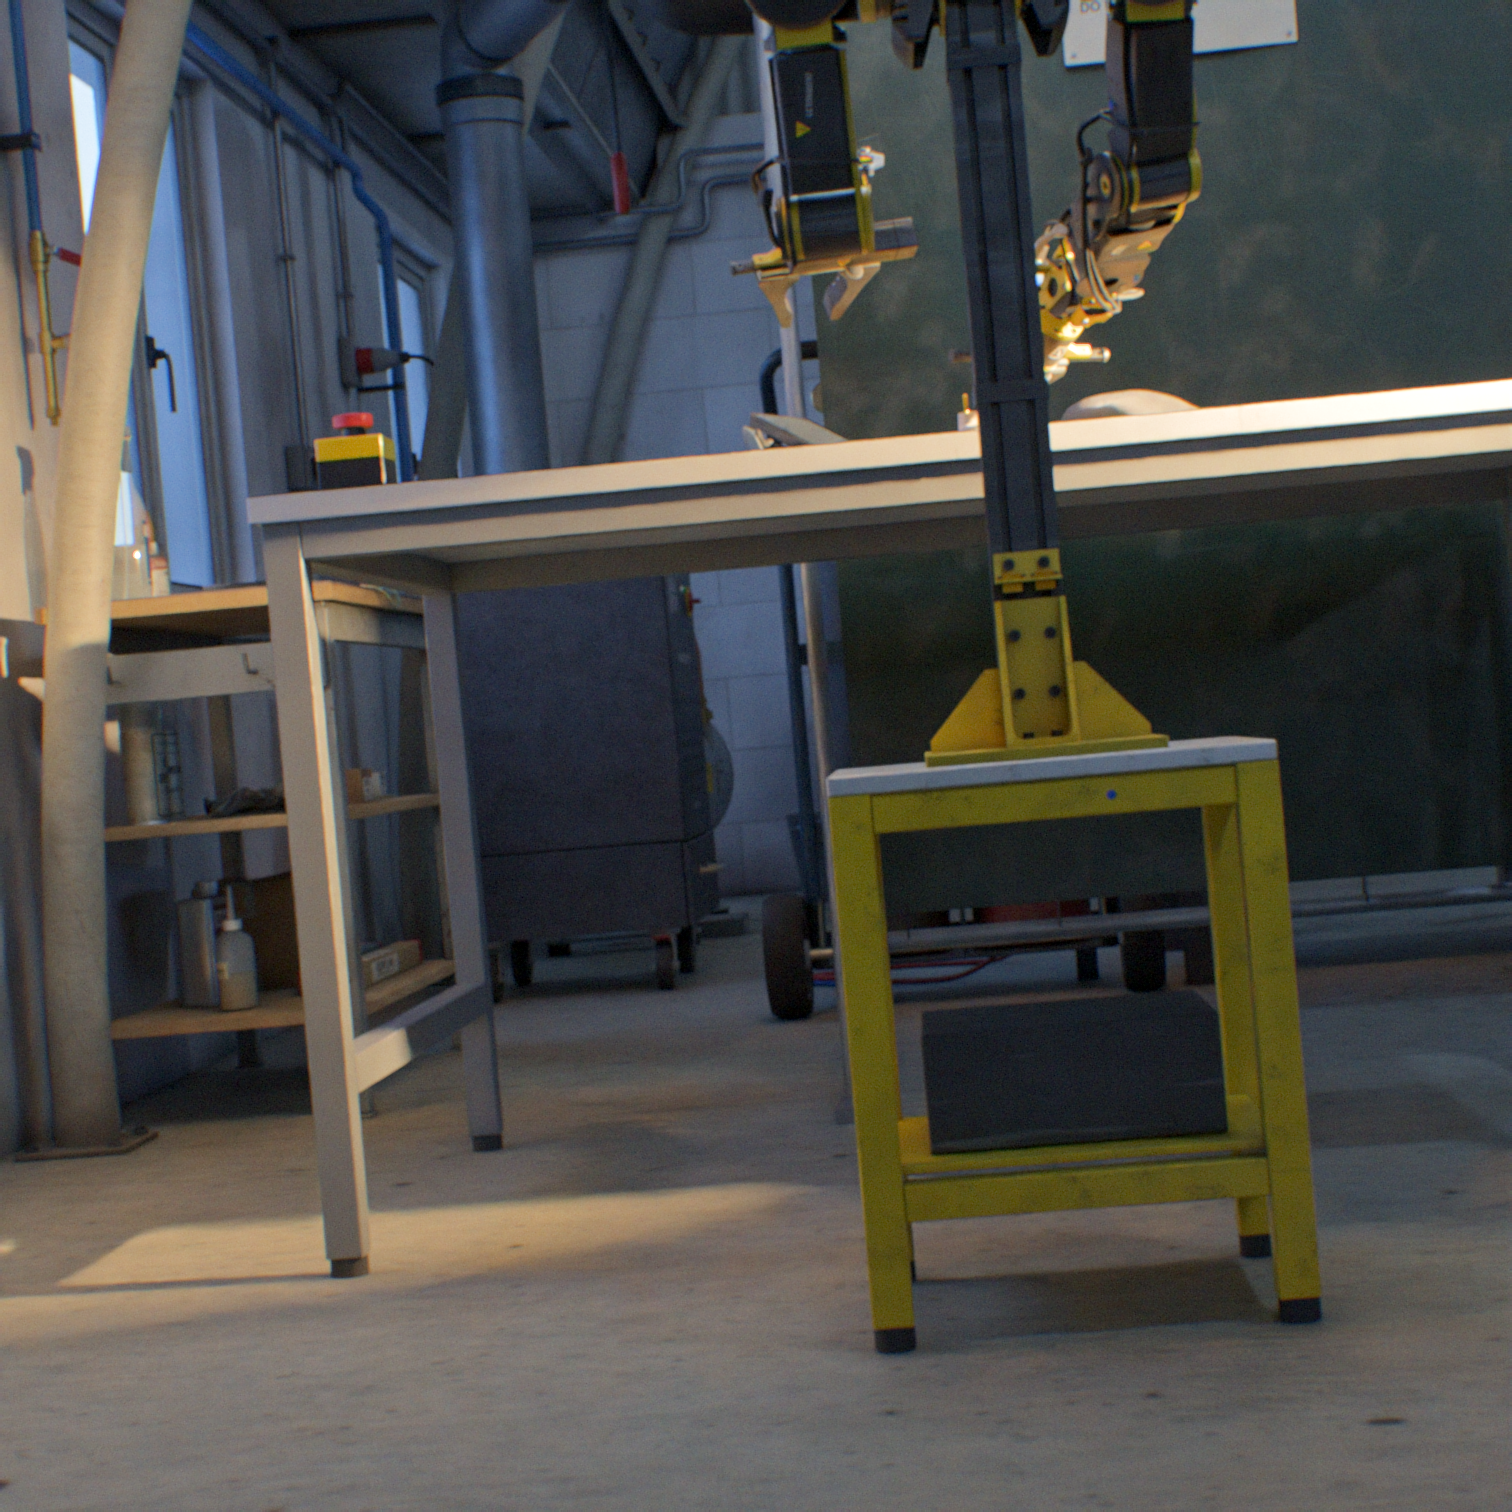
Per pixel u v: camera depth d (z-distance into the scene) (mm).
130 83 4011
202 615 4309
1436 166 3745
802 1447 2067
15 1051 4165
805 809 5119
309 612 2894
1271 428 2805
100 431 4031
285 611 2886
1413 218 3744
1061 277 2775
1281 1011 2323
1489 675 3754
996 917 5159
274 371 6072
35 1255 3208
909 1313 2343
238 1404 2365
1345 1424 2004
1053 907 5137
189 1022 4210
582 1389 2312
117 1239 3270
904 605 3806
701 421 8891
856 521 3587
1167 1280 2544
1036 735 2465
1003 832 3805
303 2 6263
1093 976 5314
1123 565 3788
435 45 6739
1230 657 3770
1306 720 3768
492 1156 3677
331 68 6877
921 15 2439
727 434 8886
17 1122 4149
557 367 8921
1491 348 3749
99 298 4020
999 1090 2395
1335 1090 3626
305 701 2886
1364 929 5884
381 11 6392
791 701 5120
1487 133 3741
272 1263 3024
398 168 7468
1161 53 2506
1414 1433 1965
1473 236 3746
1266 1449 1956
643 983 6061
